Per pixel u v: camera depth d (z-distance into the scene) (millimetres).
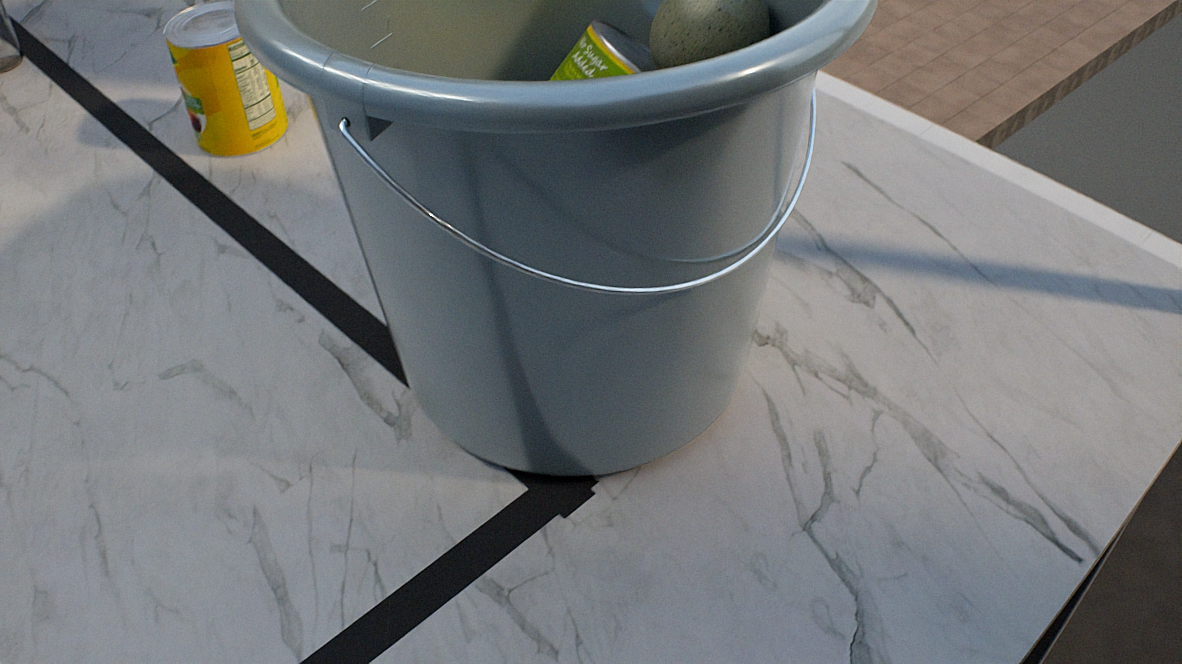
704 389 547
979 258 703
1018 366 630
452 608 520
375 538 550
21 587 528
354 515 561
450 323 486
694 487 571
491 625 513
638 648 503
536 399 512
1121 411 602
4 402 623
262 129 799
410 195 385
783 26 527
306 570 536
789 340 650
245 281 699
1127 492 560
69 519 559
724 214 448
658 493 569
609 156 395
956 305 670
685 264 457
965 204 746
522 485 574
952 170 776
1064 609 896
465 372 513
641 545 545
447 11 582
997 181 766
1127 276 688
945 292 679
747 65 368
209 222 746
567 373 495
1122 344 642
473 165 400
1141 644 1323
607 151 393
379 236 470
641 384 512
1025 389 617
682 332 494
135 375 638
